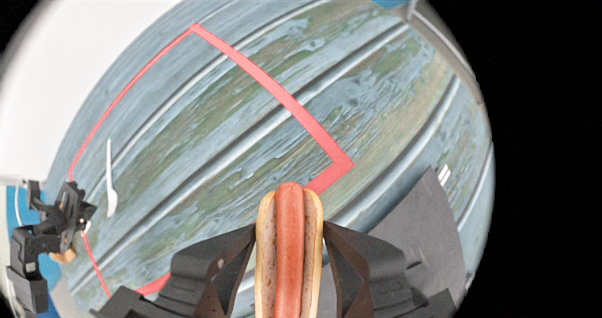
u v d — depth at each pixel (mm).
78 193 229
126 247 382
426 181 176
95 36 402
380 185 229
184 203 338
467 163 144
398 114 224
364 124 247
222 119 334
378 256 53
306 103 285
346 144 256
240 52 343
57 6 184
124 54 523
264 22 335
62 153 613
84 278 460
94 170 467
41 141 539
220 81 348
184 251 81
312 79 285
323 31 285
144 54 467
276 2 333
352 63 260
